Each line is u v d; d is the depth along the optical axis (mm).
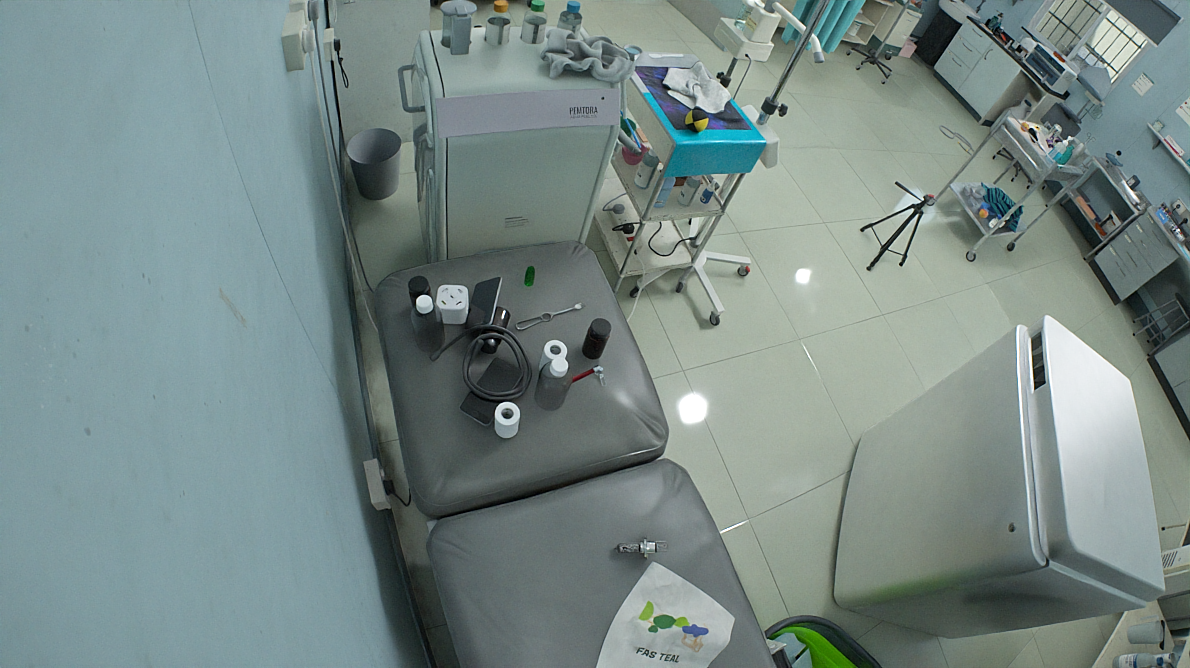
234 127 482
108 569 154
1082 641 1645
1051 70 3698
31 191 139
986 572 996
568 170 1320
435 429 944
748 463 1821
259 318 529
